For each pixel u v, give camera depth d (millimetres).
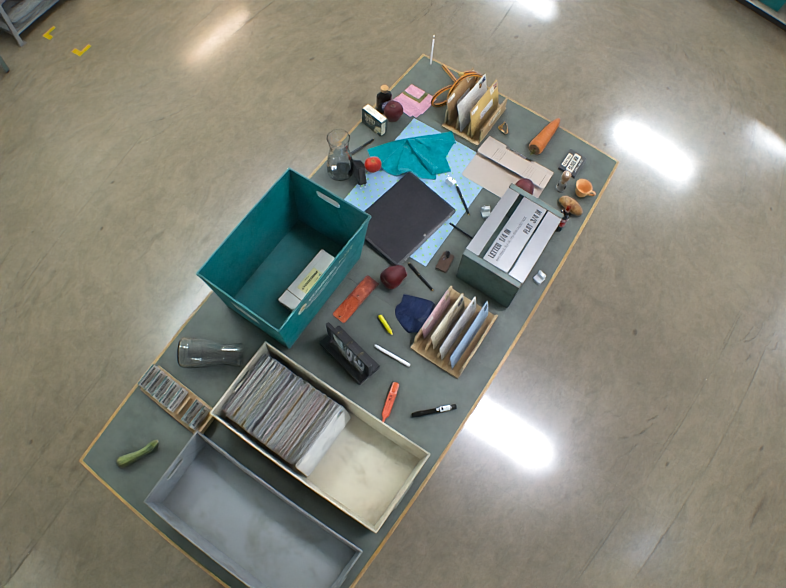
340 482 1834
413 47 3620
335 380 1967
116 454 1841
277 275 2101
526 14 3801
